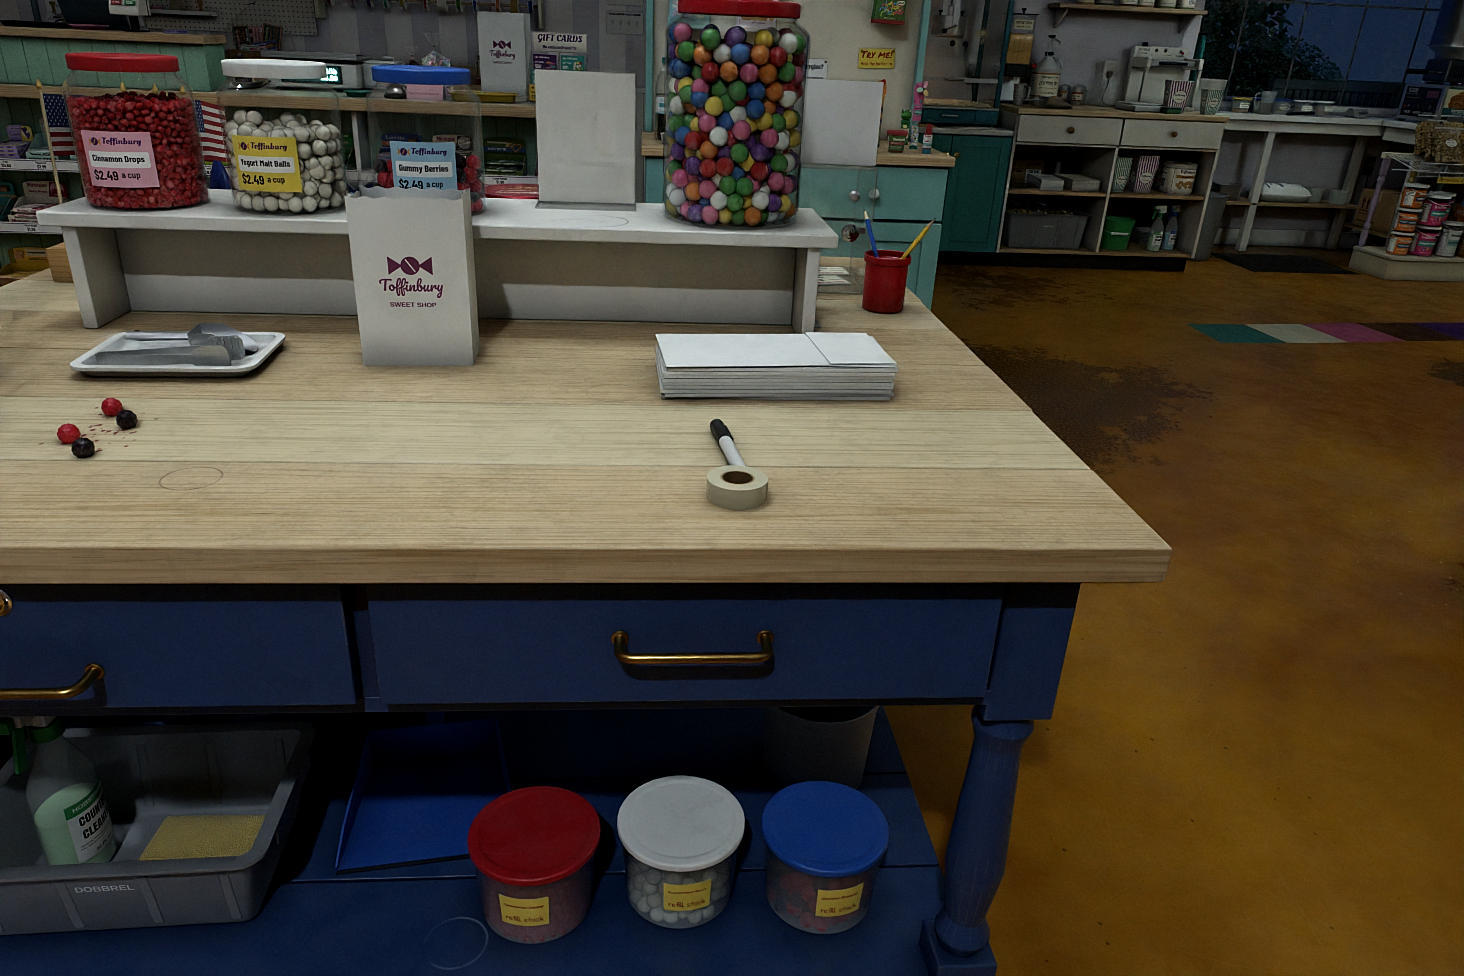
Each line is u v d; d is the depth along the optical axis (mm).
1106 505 931
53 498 851
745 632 896
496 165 3720
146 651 857
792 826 1213
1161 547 858
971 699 969
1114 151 5622
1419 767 1854
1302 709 2004
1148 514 2818
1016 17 5857
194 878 1132
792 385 1156
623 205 1455
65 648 849
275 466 930
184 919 1168
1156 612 2327
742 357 1161
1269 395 3861
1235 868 1604
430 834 1323
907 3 3188
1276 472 3146
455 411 1081
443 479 920
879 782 1457
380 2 5571
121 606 837
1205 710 1987
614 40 5743
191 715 1528
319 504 862
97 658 856
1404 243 5974
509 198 1486
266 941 1163
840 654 914
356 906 1214
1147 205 6354
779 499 912
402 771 1431
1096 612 2315
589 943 1180
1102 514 913
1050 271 5821
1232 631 2264
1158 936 1474
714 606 882
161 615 843
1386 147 6726
